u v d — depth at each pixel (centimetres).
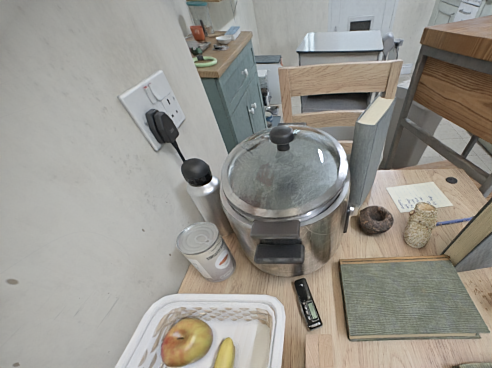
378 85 72.7
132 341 30.7
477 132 62.4
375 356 34.6
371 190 60.4
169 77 45.7
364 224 48.1
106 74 33.0
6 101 23.5
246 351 35.4
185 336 32.9
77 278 28.4
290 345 36.0
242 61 136.9
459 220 51.3
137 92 36.8
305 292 40.4
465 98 64.2
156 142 40.3
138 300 37.2
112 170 32.9
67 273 27.4
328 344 28.9
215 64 104.6
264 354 35.0
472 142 107.6
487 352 34.7
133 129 36.6
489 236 33.4
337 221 35.5
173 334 32.5
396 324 34.7
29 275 24.4
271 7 300.8
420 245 46.6
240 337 36.7
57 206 26.6
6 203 23.0
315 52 109.9
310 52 110.2
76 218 28.3
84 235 29.1
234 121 120.3
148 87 38.5
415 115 152.2
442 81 70.4
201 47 117.1
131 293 35.8
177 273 47.2
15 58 24.3
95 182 30.5
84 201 29.2
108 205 32.1
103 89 32.3
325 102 138.4
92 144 30.4
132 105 35.7
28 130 24.7
